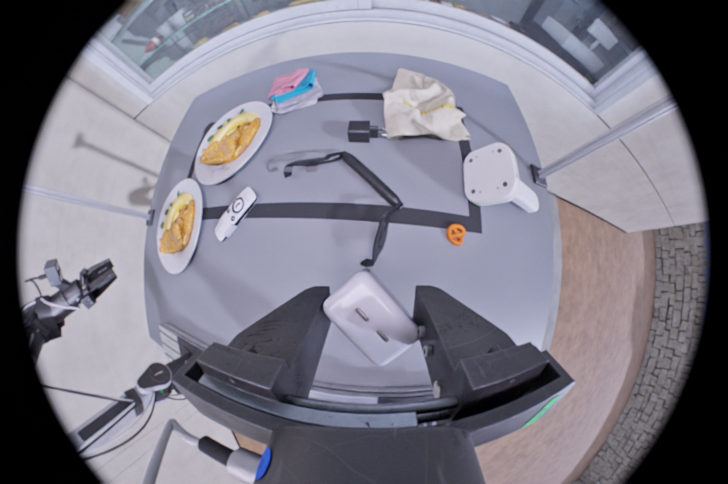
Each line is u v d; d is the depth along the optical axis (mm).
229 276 339
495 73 360
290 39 313
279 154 350
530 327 311
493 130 340
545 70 236
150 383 130
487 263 325
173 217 340
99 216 271
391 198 312
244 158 334
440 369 61
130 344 417
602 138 101
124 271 458
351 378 321
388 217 317
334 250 335
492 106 345
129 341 416
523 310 315
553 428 937
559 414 957
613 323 982
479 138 339
